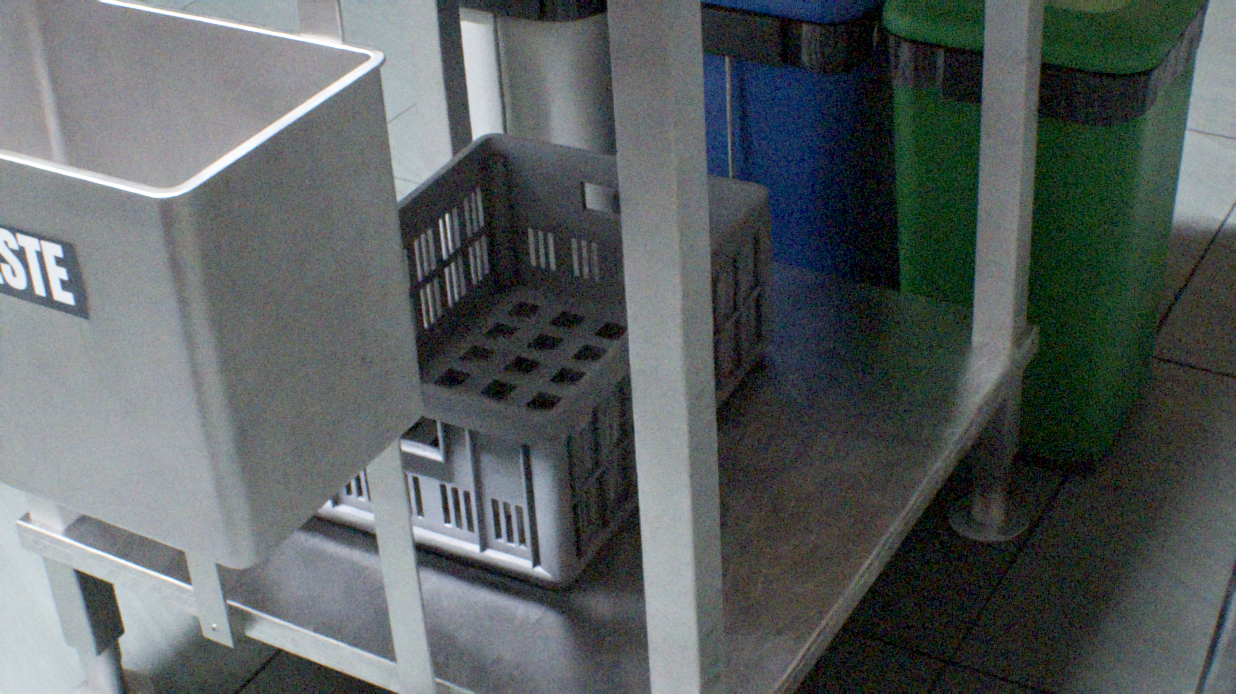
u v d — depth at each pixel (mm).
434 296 1871
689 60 1148
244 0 3237
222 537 1189
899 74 1889
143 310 1119
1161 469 2046
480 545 1599
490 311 1934
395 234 1248
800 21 1910
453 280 2011
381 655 1541
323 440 1232
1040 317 1958
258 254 1133
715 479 1321
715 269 1703
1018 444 2056
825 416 1776
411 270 1825
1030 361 1992
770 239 1801
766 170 2033
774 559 1613
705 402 1278
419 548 1650
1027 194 1787
